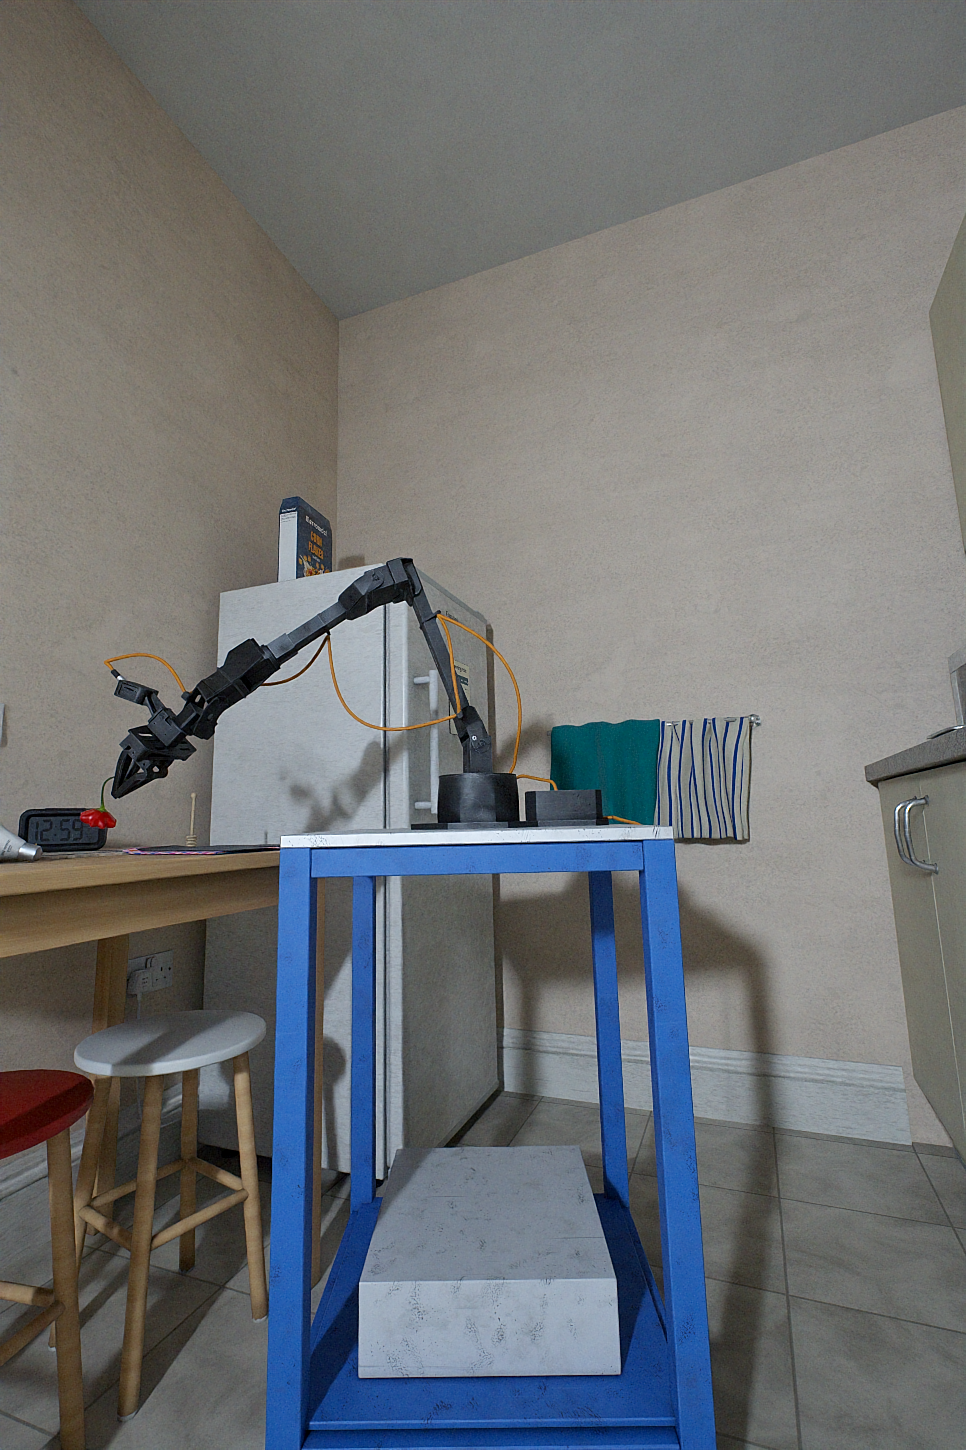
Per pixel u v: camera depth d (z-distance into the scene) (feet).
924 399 6.011
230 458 6.574
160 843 5.414
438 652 3.469
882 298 6.268
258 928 5.348
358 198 7.034
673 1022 2.515
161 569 5.656
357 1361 2.641
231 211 6.898
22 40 4.860
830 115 6.308
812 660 6.048
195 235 6.372
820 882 5.773
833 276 6.465
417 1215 3.043
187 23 5.466
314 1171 3.862
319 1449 2.317
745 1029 5.827
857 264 6.397
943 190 6.204
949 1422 2.856
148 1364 3.265
